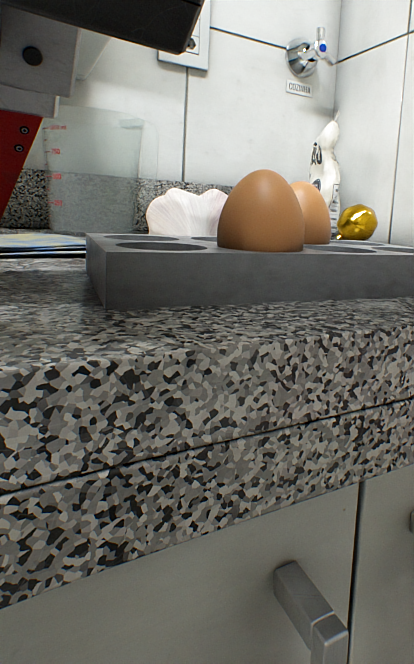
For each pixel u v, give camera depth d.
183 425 0.124
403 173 0.684
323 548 0.192
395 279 0.224
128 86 0.646
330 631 0.155
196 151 0.710
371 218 0.617
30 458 0.105
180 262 0.174
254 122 0.754
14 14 0.143
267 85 0.757
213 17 0.695
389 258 0.220
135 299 0.169
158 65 0.663
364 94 0.758
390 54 0.706
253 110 0.750
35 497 0.107
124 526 0.119
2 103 0.174
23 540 0.107
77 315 0.153
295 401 0.143
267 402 0.138
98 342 0.125
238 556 0.170
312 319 0.167
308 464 0.149
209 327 0.148
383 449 0.167
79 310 0.160
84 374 0.109
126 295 0.167
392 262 0.222
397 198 0.696
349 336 0.151
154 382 0.118
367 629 0.214
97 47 0.478
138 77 0.651
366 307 0.195
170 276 0.173
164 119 0.678
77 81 0.612
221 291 0.183
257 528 0.173
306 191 0.266
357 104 0.774
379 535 0.210
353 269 0.212
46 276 0.227
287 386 0.141
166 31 0.104
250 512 0.139
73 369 0.108
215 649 0.170
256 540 0.173
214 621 0.168
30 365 0.105
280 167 0.791
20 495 0.105
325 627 0.156
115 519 0.117
